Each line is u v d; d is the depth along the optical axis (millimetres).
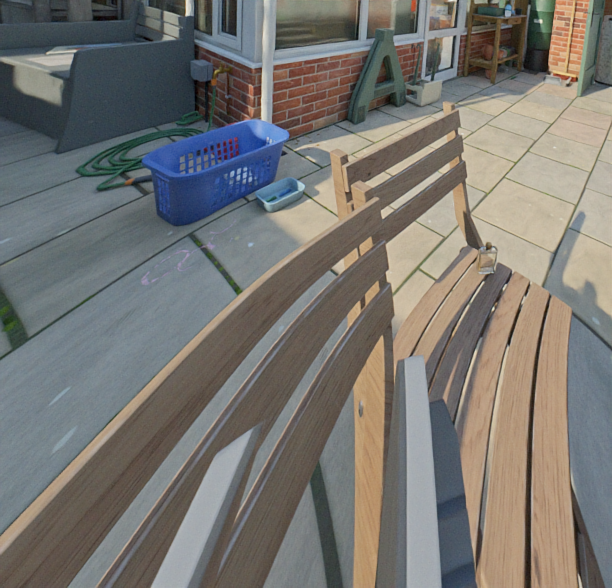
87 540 352
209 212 1594
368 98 2826
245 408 407
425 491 74
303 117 2481
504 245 1569
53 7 3096
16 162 2167
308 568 928
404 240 1550
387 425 565
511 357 711
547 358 723
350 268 514
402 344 706
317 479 977
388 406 567
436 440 83
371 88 2839
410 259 1441
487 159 2380
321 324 465
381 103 3193
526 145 2647
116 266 1445
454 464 81
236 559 423
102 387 1171
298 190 1815
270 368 420
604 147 2718
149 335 1227
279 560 936
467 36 4423
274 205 1634
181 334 1206
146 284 1357
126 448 353
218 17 2431
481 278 860
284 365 431
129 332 1250
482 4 4593
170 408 365
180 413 370
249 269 1345
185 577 75
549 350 734
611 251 1586
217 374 384
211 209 1597
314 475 981
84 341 1270
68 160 2110
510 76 4728
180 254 1431
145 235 1539
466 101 3523
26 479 1103
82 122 2189
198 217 1566
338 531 943
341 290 493
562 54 4856
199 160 2029
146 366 1172
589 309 1310
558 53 4885
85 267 1474
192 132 2355
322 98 2604
